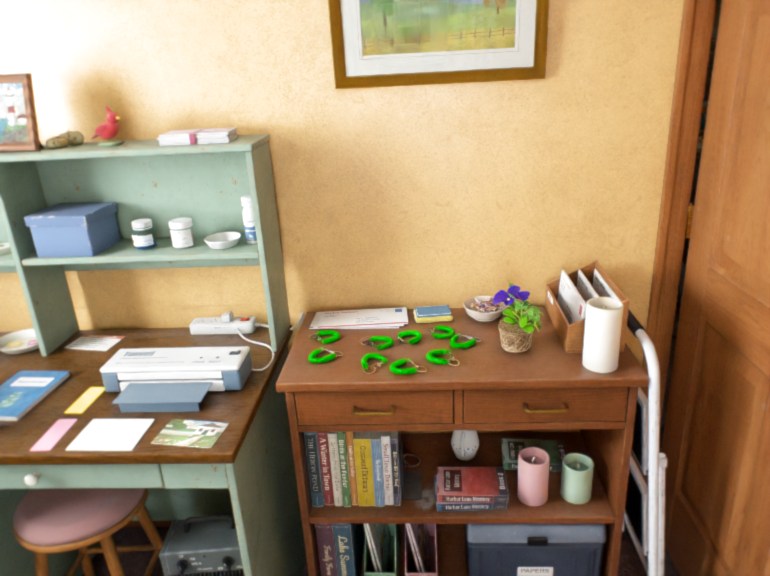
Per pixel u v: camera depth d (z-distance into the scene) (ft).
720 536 4.958
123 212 5.379
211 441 4.034
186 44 4.955
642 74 4.849
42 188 5.339
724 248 4.712
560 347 4.741
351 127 5.124
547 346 4.767
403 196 5.316
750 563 4.520
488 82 4.934
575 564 5.092
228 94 5.081
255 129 5.174
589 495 4.969
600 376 4.307
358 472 4.945
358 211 5.387
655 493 4.605
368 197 5.336
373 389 4.412
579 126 5.020
